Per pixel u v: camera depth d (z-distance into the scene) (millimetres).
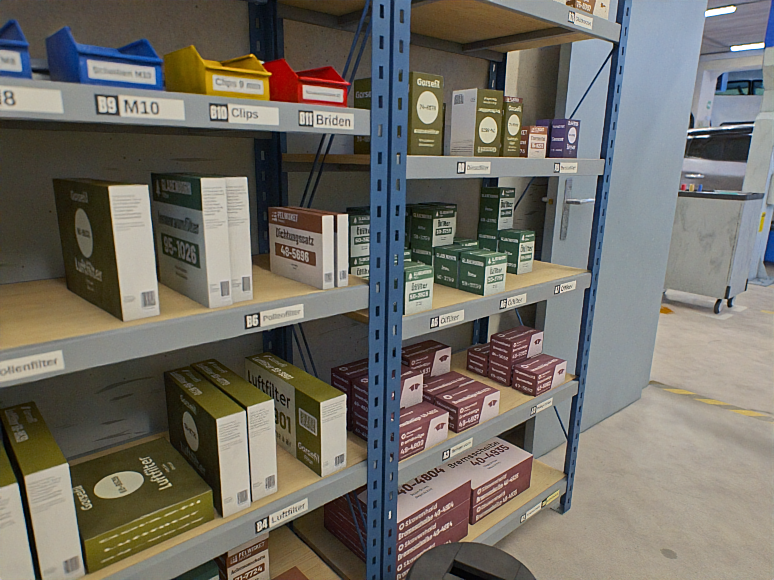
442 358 1580
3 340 716
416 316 1170
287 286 1035
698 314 4316
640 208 2327
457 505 1492
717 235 4189
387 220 1057
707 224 4230
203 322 841
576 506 1904
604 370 2426
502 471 1662
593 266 1637
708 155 7843
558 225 1939
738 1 7635
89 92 677
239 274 911
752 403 2742
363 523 1298
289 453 1195
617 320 2407
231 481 973
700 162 6531
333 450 1114
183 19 1157
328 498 1099
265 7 1244
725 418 2577
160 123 740
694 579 1581
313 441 1108
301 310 959
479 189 1920
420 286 1185
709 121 12252
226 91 811
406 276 1149
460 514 1512
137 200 782
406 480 1255
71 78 713
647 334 2654
